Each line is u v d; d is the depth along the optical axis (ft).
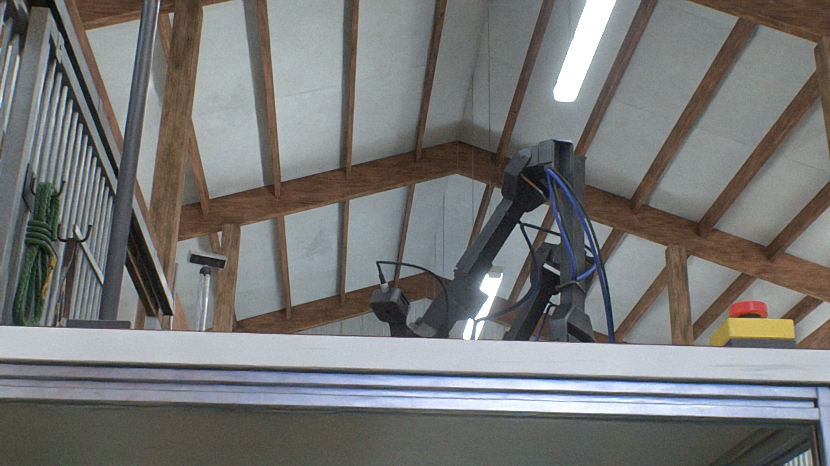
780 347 3.647
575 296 5.070
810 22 21.186
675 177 29.078
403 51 25.966
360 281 39.377
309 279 37.668
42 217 9.139
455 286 5.420
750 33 23.111
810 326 34.038
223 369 3.354
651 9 22.805
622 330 38.476
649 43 24.524
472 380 3.368
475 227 35.226
